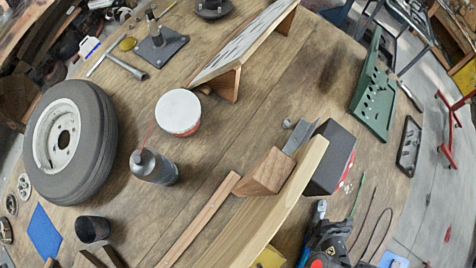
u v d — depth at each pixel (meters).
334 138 0.403
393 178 0.509
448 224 1.057
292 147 0.547
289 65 0.637
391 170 0.519
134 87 0.615
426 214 1.164
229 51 0.465
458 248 0.864
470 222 0.939
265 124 0.573
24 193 0.476
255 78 0.620
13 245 0.407
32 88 1.525
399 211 0.470
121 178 0.525
